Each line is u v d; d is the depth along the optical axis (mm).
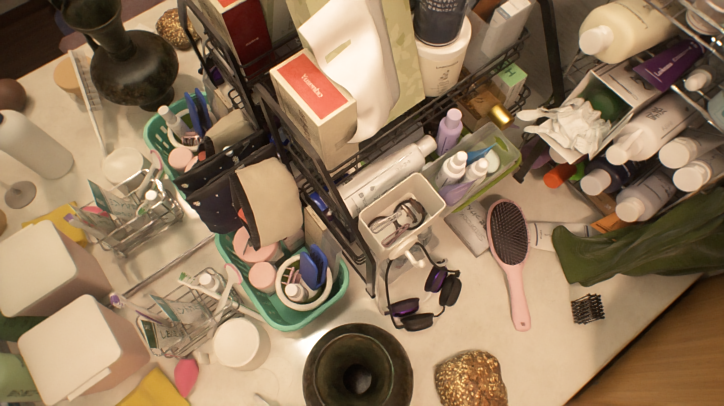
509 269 804
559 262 840
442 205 605
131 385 776
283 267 766
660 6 569
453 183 644
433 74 604
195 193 670
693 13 517
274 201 697
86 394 704
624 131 613
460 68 623
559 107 647
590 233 855
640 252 740
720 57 512
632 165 717
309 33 469
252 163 698
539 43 889
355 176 659
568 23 806
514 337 793
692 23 521
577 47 821
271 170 682
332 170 563
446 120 644
